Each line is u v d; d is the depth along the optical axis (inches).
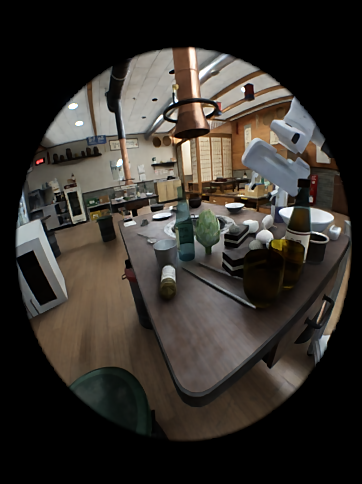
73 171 205.50
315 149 134.94
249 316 10.92
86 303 58.78
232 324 10.56
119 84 76.60
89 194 224.62
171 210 49.70
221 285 14.43
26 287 45.86
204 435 22.11
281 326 9.70
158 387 31.23
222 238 24.30
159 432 17.73
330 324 35.72
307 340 34.16
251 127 199.15
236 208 35.70
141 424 13.08
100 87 94.59
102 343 42.25
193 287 14.68
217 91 132.63
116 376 17.83
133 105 139.71
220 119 216.47
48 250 53.71
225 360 8.44
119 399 15.25
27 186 172.24
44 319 51.06
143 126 207.51
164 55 75.44
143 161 250.16
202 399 7.06
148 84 108.24
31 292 48.09
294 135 11.80
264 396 26.38
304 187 11.74
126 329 46.38
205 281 15.07
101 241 126.46
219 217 35.06
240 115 195.33
